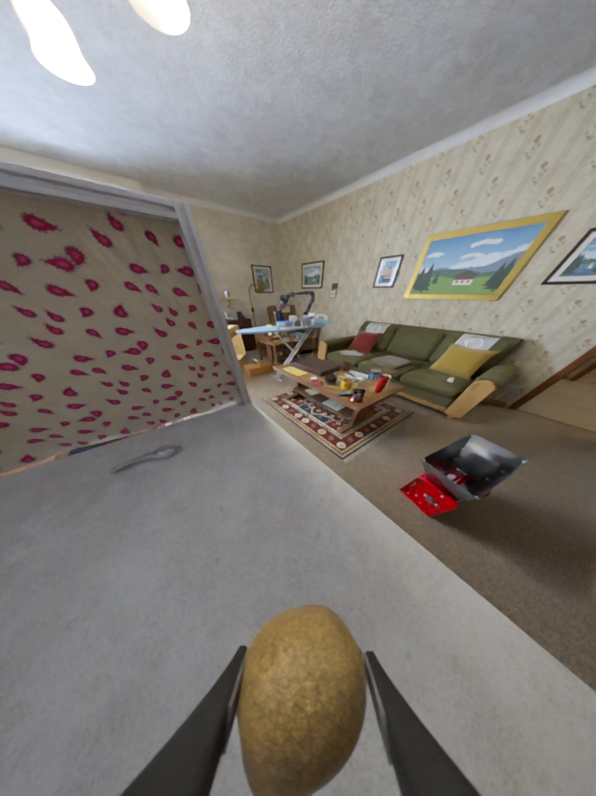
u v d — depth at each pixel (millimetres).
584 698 209
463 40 853
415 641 242
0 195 257
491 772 176
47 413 442
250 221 2770
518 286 1508
